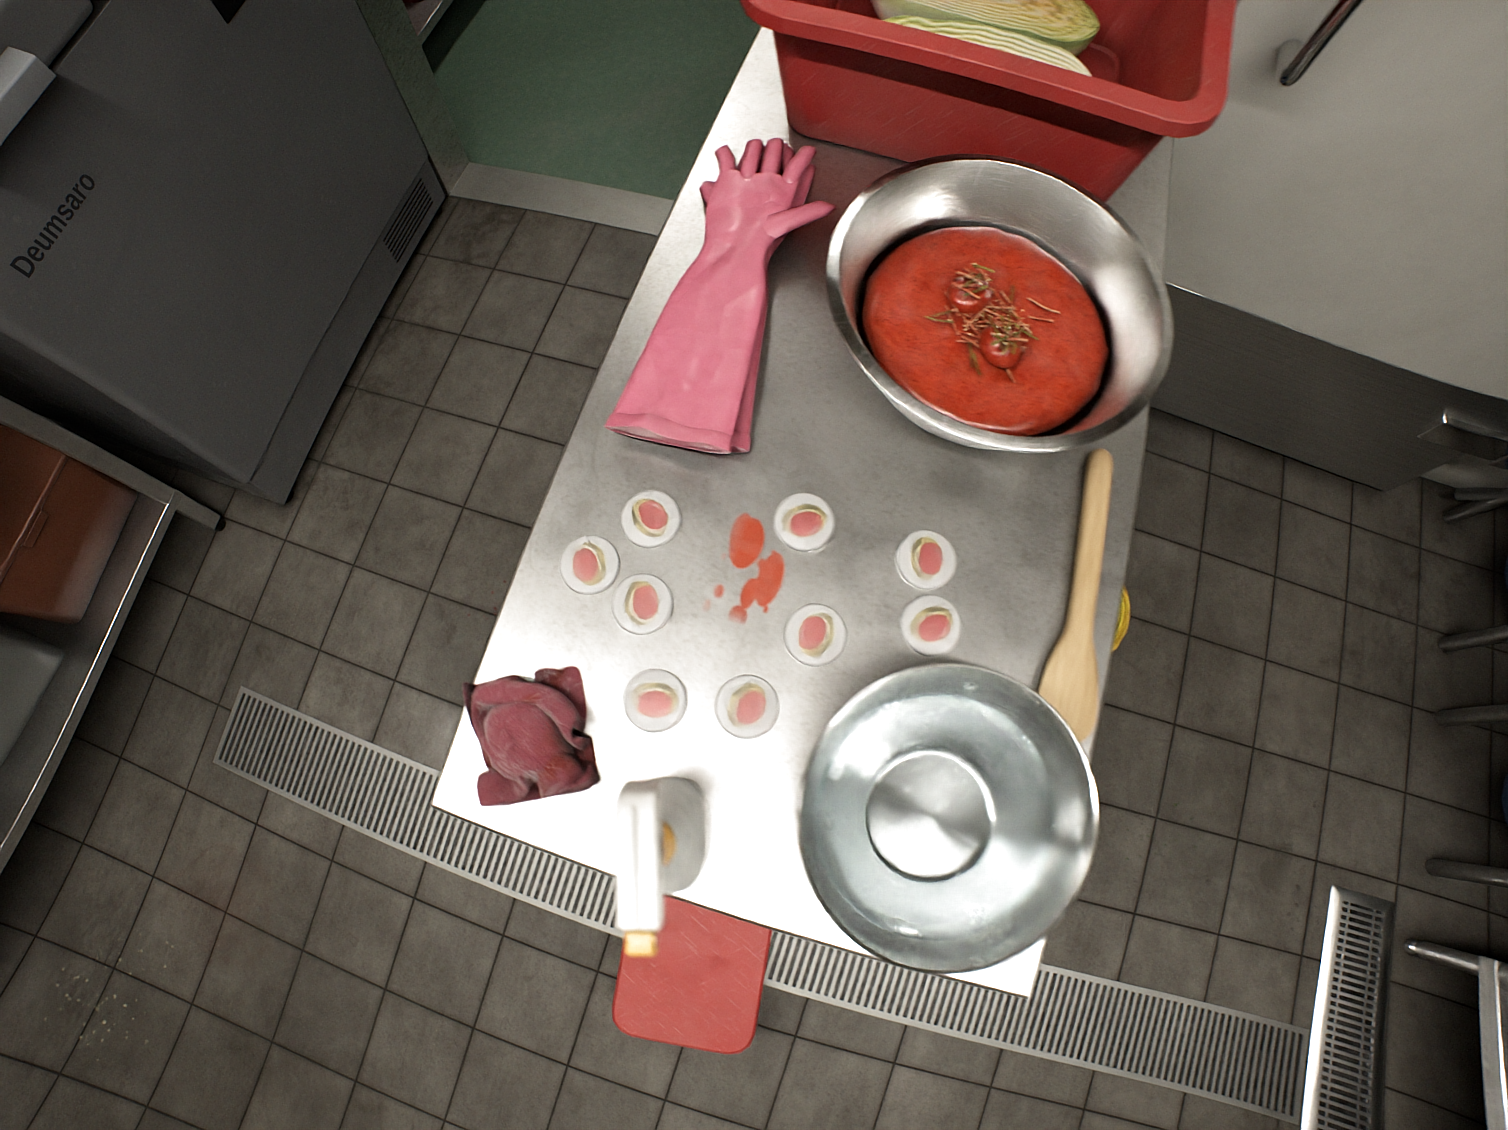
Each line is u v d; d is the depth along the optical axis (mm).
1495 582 1600
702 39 2044
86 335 1014
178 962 1380
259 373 1405
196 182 1112
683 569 726
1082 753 586
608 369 783
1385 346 1251
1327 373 1368
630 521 732
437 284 1809
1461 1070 1325
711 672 701
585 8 2091
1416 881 1420
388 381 1736
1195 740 1509
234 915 1408
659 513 734
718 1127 1314
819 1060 1350
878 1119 1317
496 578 1606
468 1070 1338
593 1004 1378
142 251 1060
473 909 1424
